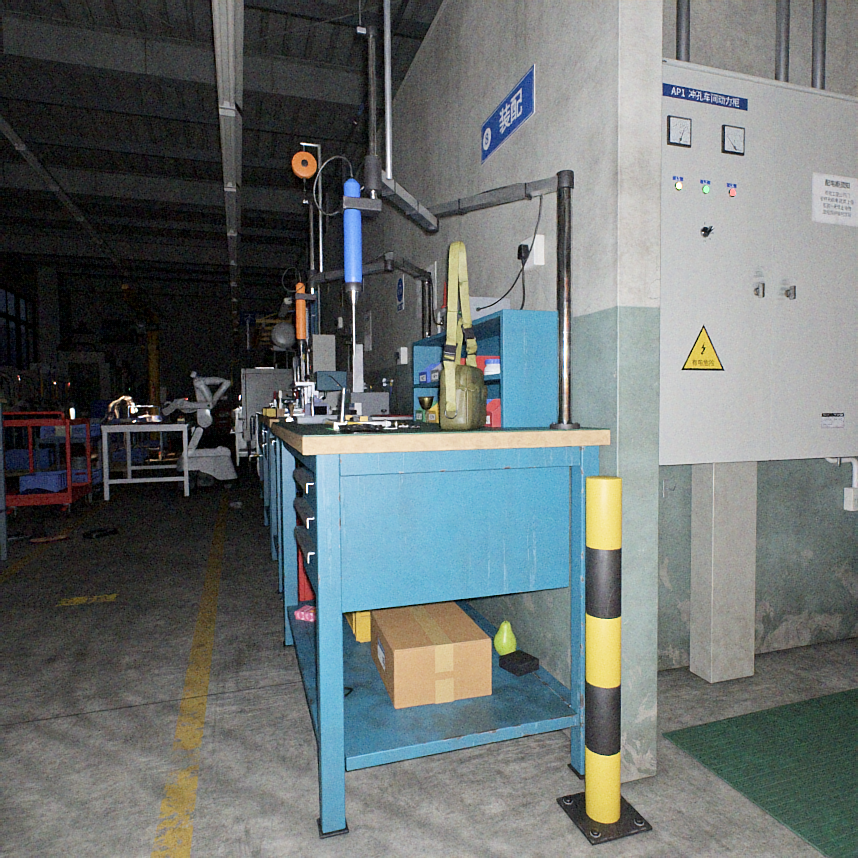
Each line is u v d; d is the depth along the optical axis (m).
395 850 1.235
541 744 1.616
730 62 2.044
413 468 1.310
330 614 1.261
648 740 1.464
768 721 1.713
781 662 2.113
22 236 13.420
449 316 1.374
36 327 16.833
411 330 3.035
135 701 1.873
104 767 1.530
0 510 3.591
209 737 1.665
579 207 1.535
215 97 7.873
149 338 12.151
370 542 1.335
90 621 2.581
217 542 4.073
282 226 13.520
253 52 6.593
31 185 9.603
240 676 2.041
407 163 3.038
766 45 2.088
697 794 1.404
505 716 1.455
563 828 1.295
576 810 1.340
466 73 2.251
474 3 2.163
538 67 1.724
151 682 2.002
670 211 1.685
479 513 1.414
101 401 13.106
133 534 4.355
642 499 1.431
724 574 1.959
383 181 1.278
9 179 9.509
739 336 1.777
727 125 1.724
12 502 4.874
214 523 4.743
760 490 2.158
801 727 1.678
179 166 10.135
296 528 1.599
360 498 1.324
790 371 1.842
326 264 5.809
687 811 1.345
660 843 1.248
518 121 1.843
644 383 1.420
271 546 3.592
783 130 1.797
